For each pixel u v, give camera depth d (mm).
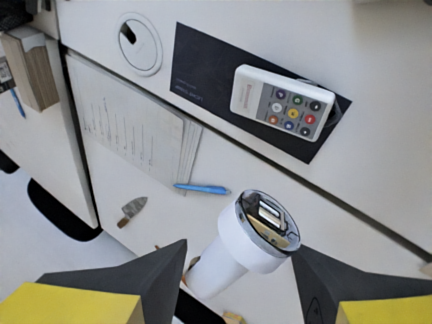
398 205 302
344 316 56
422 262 338
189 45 324
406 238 322
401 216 308
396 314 53
